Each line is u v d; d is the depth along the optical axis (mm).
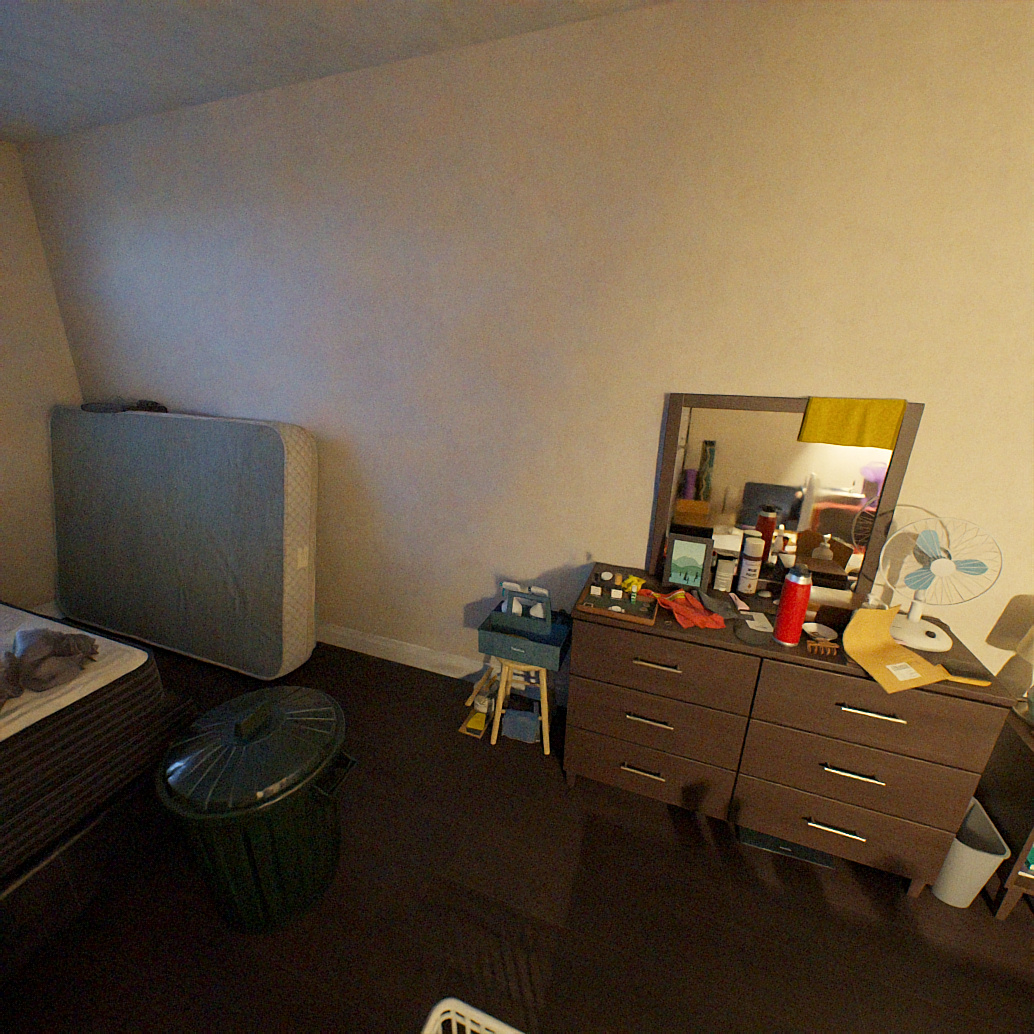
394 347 2122
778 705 1484
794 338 1590
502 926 1431
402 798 1841
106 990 1267
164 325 2568
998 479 1509
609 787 1910
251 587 2393
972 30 1257
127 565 2706
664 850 1667
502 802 1834
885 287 1470
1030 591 1564
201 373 2575
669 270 1661
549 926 1434
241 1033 1192
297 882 1385
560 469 2014
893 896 1538
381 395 2218
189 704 1624
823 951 1388
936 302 1439
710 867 1614
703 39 1452
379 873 1570
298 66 1818
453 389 2080
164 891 1503
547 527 2114
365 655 2722
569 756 1837
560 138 1661
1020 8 1218
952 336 1448
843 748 1452
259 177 2113
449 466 2200
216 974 1305
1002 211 1334
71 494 2812
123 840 1399
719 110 1487
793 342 1595
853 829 1516
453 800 1837
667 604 1674
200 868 1320
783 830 1605
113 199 2440
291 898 1382
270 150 2057
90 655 1437
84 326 2792
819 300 1537
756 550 1711
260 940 1383
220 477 2384
